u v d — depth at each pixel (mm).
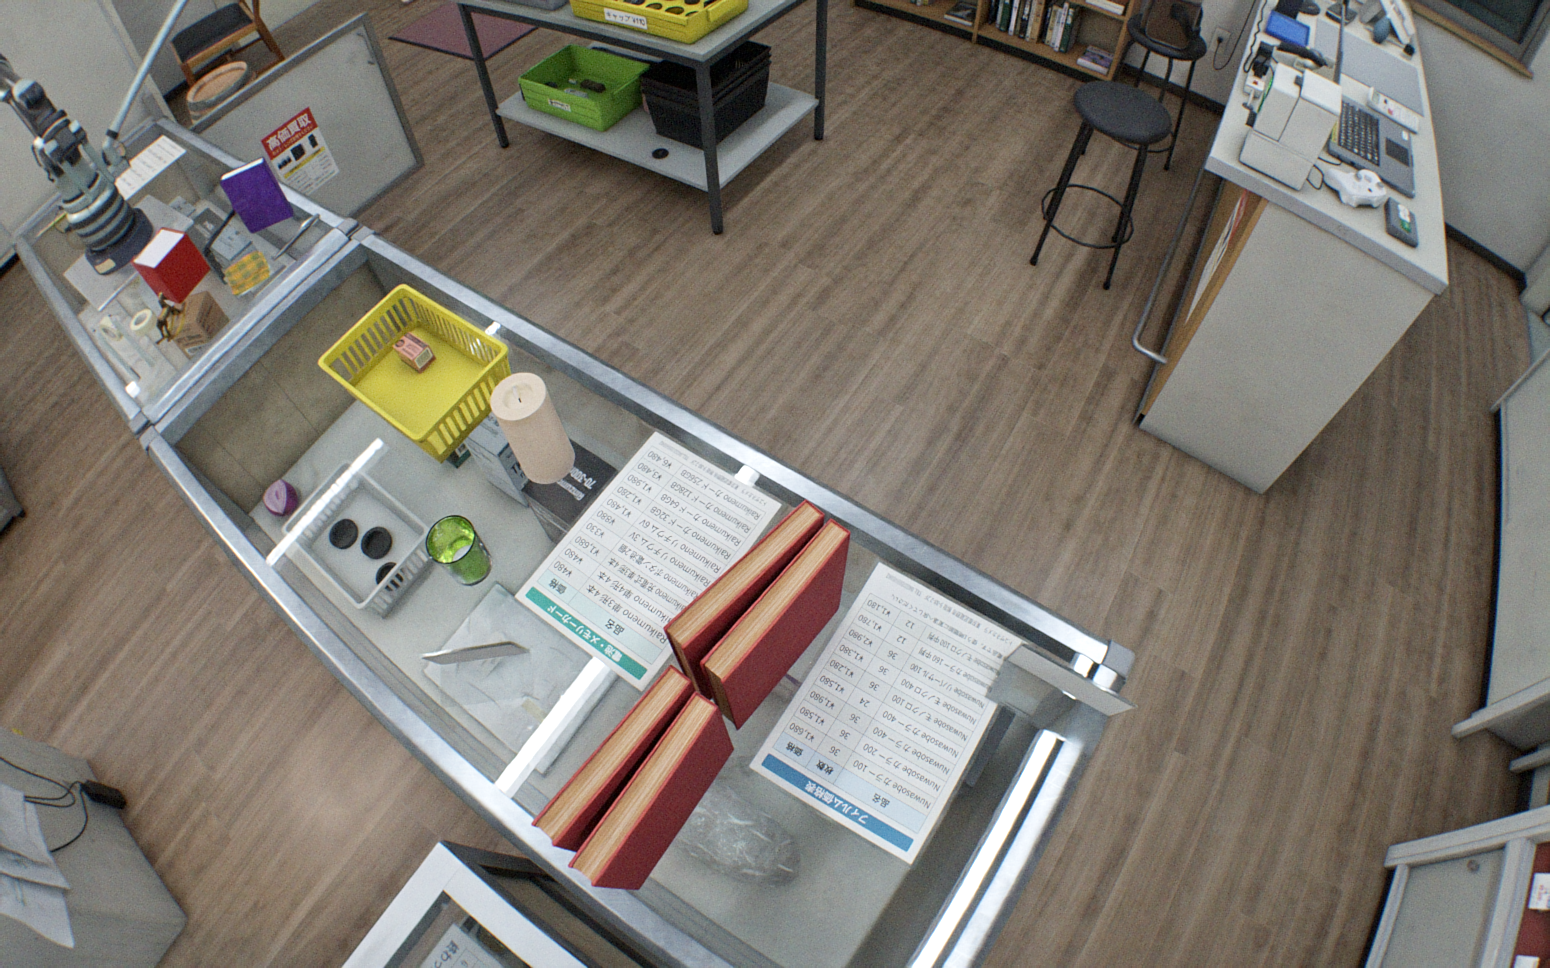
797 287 2461
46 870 1006
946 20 3344
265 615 1864
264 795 1597
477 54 2565
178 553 1964
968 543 1966
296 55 2038
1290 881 1445
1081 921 1453
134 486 2097
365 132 2447
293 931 1421
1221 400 1883
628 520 984
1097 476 2065
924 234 2596
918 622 904
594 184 2785
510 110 2784
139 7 3094
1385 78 1711
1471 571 1843
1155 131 1961
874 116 2997
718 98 2423
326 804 1598
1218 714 1688
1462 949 1013
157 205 1431
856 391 2233
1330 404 1656
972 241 2577
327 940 1419
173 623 1840
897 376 2261
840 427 2166
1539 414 1843
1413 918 1224
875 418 2181
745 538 968
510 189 2794
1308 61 1692
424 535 1236
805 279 2481
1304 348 1602
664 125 2578
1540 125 2072
